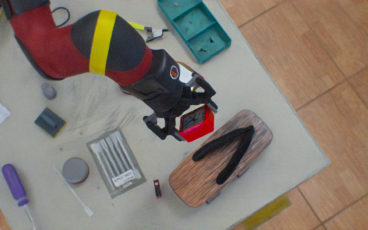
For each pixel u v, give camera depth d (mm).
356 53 2357
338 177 2232
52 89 1450
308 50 2358
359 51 2359
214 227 1394
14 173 1400
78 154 1436
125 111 1463
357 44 2366
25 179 1420
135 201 1408
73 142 1443
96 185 1417
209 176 1371
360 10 2403
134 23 1507
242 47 1507
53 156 1434
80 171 1395
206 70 1491
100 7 1532
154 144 1443
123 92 1471
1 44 1505
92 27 947
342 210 2201
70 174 1393
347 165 2244
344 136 2272
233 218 1400
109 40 947
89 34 948
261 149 1388
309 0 2413
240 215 1402
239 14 2395
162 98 1070
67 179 1392
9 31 1514
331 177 2232
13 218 1396
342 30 2381
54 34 1011
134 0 1538
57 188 1415
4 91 1474
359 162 2247
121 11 1530
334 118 2289
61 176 1419
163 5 1531
